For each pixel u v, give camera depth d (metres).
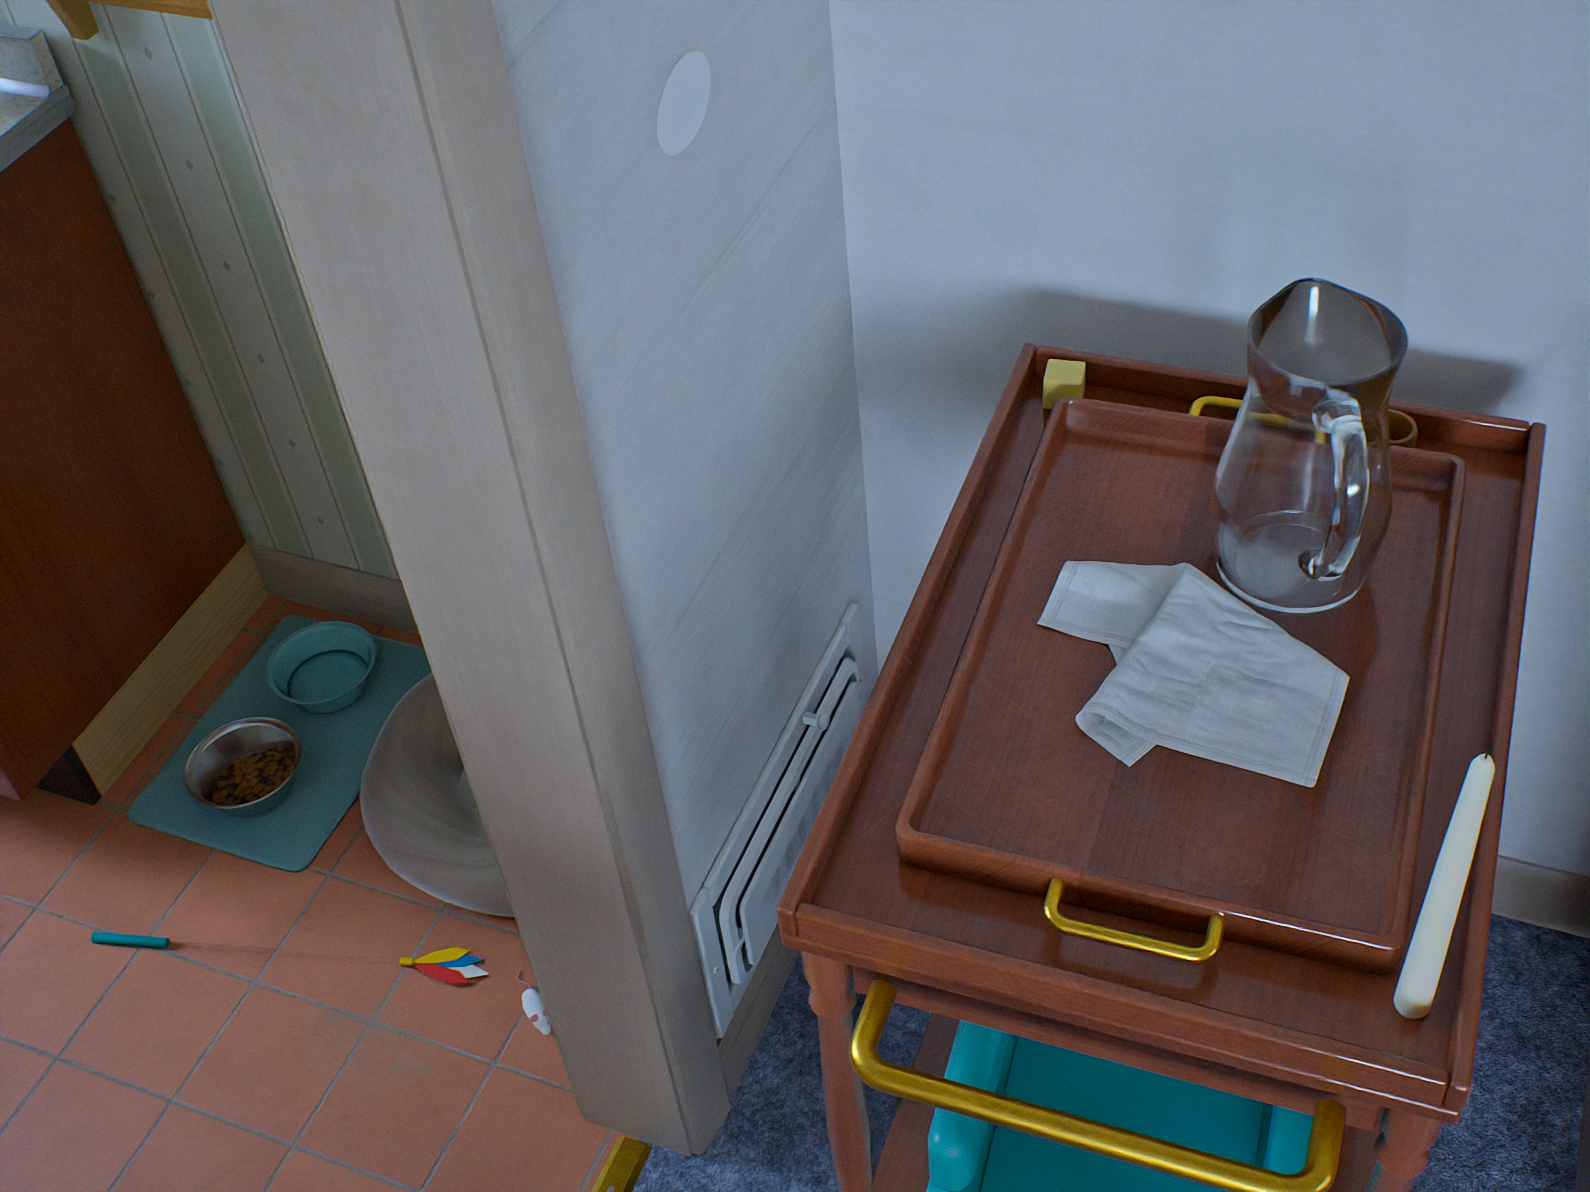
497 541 1.206
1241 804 1.182
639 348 1.281
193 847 2.120
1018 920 1.139
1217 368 1.584
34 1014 1.971
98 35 1.822
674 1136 1.775
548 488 1.172
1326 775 1.194
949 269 1.620
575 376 1.198
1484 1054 1.812
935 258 1.618
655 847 1.481
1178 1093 1.494
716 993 1.727
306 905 2.048
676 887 1.543
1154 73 1.411
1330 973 1.096
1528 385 1.478
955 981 1.113
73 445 2.011
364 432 1.178
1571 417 1.484
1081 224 1.534
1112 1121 1.481
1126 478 1.414
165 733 2.252
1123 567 1.329
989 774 1.215
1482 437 1.411
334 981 1.973
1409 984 1.048
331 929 2.022
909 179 1.569
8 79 1.870
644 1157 1.797
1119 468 1.423
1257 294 1.516
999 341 1.656
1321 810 1.174
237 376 2.128
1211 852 1.157
